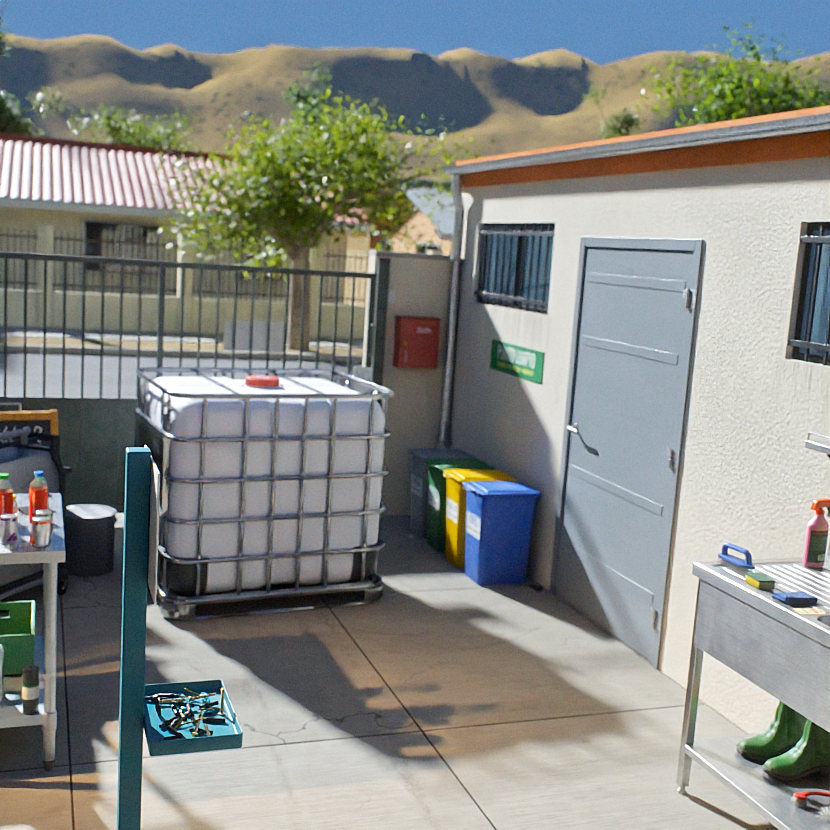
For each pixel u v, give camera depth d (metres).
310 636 5.362
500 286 7.103
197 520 5.374
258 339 7.333
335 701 4.620
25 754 3.979
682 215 5.081
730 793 4.041
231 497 5.465
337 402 5.691
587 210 5.964
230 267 7.149
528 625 5.734
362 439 5.735
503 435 7.007
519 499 6.319
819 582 3.768
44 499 3.945
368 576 6.056
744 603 3.625
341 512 5.720
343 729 4.358
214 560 5.445
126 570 2.303
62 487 5.642
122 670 2.339
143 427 5.826
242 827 3.584
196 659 4.976
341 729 4.357
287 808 3.723
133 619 2.326
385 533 7.385
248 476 5.486
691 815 3.859
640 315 5.426
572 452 6.101
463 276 7.699
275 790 3.840
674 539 5.115
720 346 4.786
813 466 4.204
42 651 4.395
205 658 4.994
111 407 7.059
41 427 6.112
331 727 4.369
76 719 4.289
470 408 7.548
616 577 5.617
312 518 5.684
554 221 6.345
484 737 4.371
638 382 5.437
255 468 5.496
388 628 5.548
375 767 4.058
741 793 3.655
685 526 5.030
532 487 6.589
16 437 5.517
